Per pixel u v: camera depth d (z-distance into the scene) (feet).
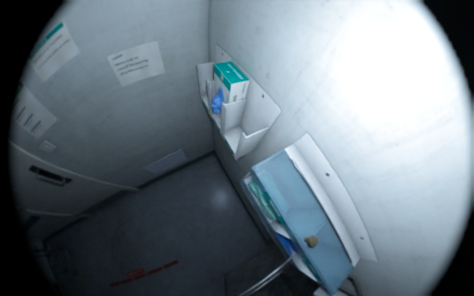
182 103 2.212
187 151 4.029
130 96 1.426
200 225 4.241
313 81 0.605
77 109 0.902
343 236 0.727
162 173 4.342
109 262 2.609
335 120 0.600
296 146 0.960
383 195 0.458
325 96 0.588
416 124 0.240
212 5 0.901
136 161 2.791
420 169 0.255
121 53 0.878
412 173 0.295
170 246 3.673
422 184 0.248
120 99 1.344
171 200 4.378
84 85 0.792
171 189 4.544
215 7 0.888
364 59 0.328
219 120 1.765
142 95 1.554
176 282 3.112
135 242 3.366
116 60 0.899
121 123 1.671
